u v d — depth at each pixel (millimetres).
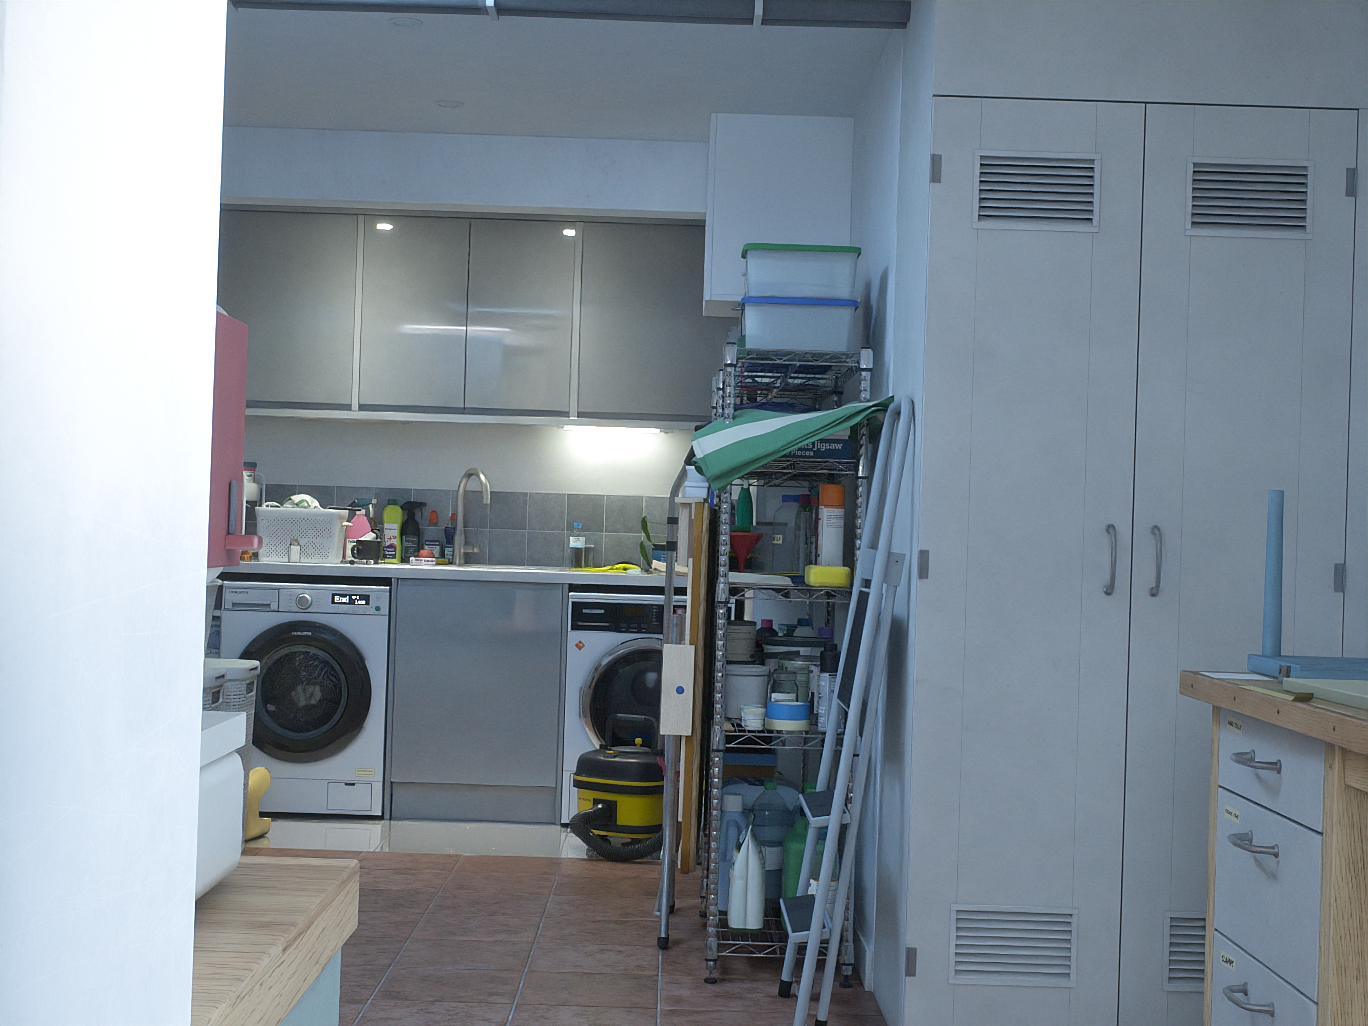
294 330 7300
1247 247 4034
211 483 862
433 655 7018
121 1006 412
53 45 348
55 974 366
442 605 7020
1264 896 2875
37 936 355
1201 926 4030
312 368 7298
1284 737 2806
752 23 4573
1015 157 4042
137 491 411
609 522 7657
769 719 4773
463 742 7015
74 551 369
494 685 7017
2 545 330
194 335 455
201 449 465
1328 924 2594
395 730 7015
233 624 6997
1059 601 4025
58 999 369
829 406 6330
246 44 5231
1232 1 4039
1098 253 4033
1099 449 4029
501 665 7018
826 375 5762
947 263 4032
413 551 7587
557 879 5943
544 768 7014
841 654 4515
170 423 436
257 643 6949
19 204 333
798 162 5888
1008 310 4031
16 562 337
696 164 6338
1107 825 4020
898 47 4710
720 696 4650
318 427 7666
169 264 431
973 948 4022
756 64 5266
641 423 7301
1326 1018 2590
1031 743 4022
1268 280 4033
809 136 5888
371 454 7665
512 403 7298
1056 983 4014
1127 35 4038
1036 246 4033
